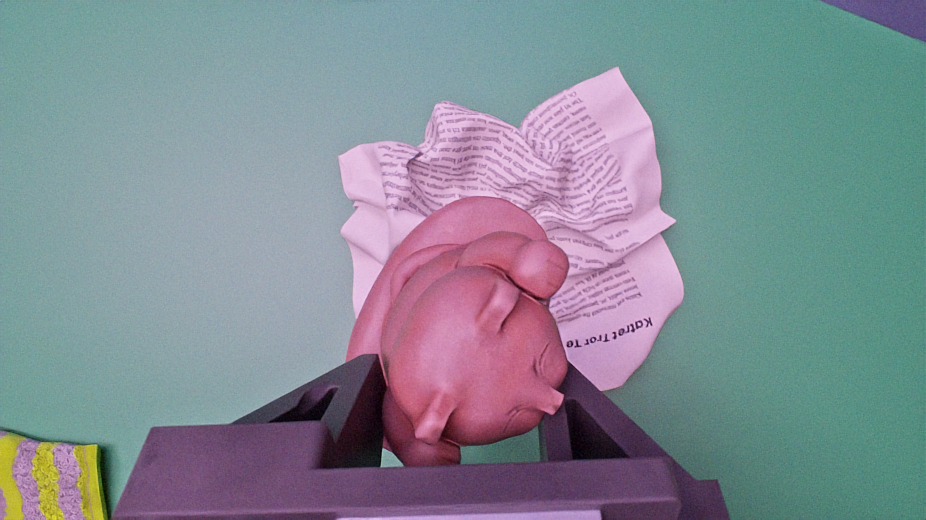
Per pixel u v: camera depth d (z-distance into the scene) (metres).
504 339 0.120
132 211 0.294
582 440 0.139
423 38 0.298
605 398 0.133
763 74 0.295
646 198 0.269
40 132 0.297
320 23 0.299
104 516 0.278
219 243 0.292
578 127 0.281
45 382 0.289
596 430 0.130
